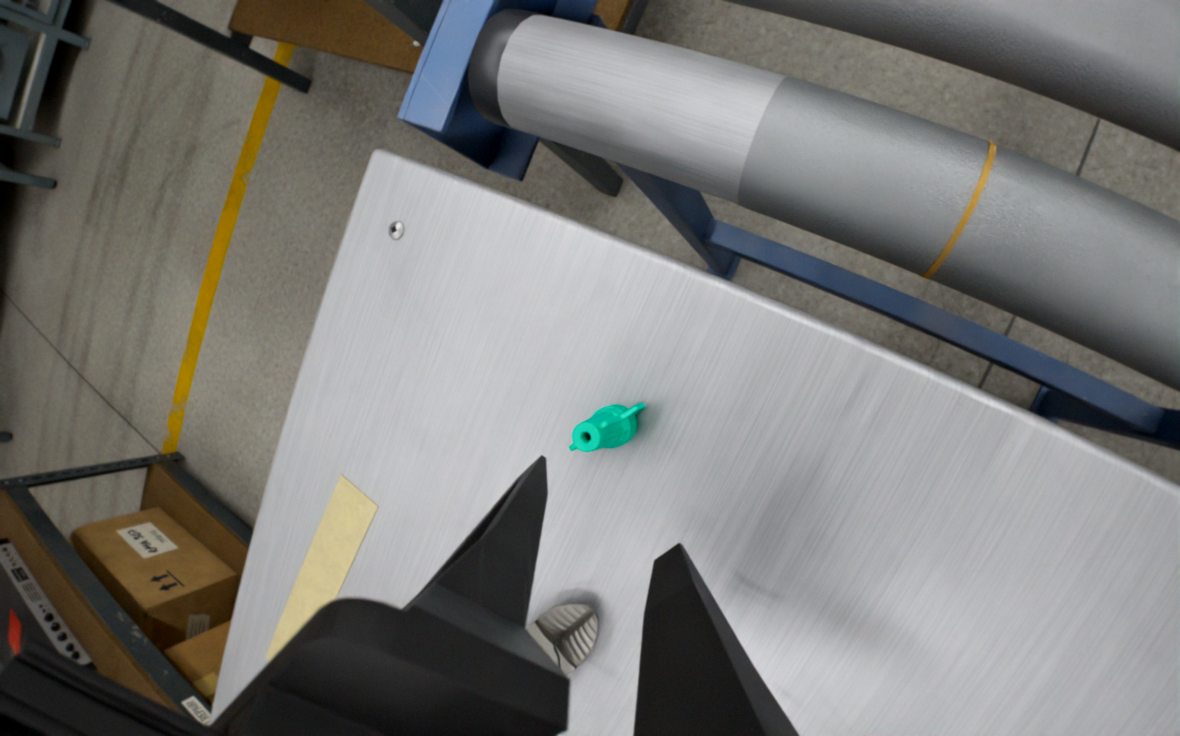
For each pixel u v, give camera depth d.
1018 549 0.147
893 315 0.627
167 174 1.626
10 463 2.164
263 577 0.258
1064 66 0.147
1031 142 0.828
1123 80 0.139
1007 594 0.148
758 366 0.173
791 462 0.170
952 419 0.153
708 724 0.112
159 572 1.287
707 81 0.176
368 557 0.232
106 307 1.777
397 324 0.222
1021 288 0.153
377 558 0.231
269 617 0.258
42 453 2.019
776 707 0.112
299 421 0.244
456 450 0.214
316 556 0.243
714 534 0.179
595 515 0.194
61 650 0.977
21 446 2.104
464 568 0.083
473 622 0.064
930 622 0.156
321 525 0.241
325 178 1.370
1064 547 0.142
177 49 1.611
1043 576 0.144
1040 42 0.146
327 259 1.372
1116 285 0.137
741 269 1.013
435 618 0.056
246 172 1.480
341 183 1.350
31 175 1.824
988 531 0.150
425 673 0.052
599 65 0.188
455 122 0.258
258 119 1.460
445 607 0.064
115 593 1.212
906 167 0.155
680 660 0.126
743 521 0.176
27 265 2.037
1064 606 0.142
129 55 1.724
